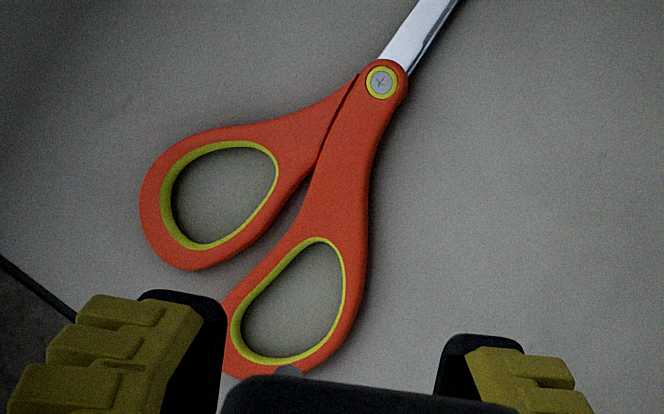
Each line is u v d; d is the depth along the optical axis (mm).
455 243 305
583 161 297
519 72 297
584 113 296
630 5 291
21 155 323
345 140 299
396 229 307
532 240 301
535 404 151
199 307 160
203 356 149
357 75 299
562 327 302
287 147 302
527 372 160
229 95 311
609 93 294
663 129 293
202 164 314
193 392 146
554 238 300
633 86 293
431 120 303
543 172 299
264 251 314
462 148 302
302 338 314
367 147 298
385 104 296
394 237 307
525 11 296
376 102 297
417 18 295
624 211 296
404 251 307
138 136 317
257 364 310
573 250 300
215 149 309
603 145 296
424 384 310
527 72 297
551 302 302
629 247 297
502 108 299
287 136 302
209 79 312
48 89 319
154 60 314
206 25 310
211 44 311
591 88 295
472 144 301
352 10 303
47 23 318
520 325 304
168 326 152
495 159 301
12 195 324
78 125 319
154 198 310
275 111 309
